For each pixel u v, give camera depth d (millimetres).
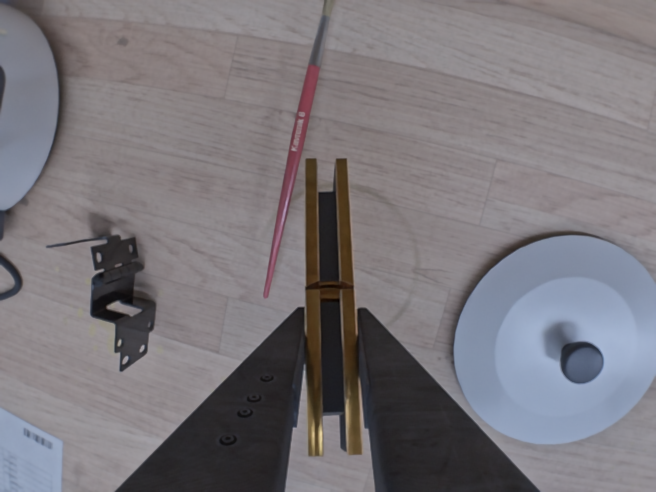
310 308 164
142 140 290
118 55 283
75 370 326
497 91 259
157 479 79
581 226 266
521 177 266
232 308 301
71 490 348
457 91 262
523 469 295
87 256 308
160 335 311
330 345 163
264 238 290
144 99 285
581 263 258
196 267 299
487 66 258
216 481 80
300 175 281
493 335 270
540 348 265
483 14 253
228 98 279
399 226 279
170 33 276
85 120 293
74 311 317
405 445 94
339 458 309
